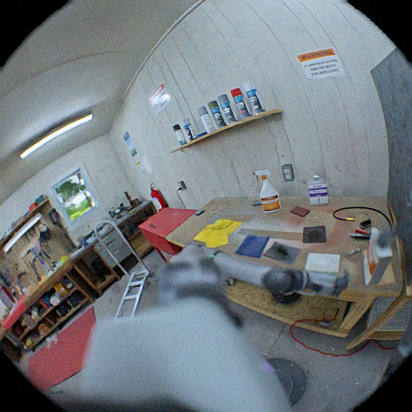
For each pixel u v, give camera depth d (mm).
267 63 602
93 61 656
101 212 2798
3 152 529
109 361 74
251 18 402
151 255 2874
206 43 689
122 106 1823
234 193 1423
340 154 651
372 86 277
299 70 521
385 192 507
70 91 821
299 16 241
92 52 541
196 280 211
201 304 123
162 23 580
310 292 539
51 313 1485
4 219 1147
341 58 305
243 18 424
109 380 53
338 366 381
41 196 1728
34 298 1165
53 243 2023
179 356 78
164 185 2232
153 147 1877
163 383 56
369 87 297
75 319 1656
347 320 496
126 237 2762
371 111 372
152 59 1018
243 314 1238
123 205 2823
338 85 430
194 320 106
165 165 1922
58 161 2065
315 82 511
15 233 1350
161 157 1882
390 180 431
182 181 1836
